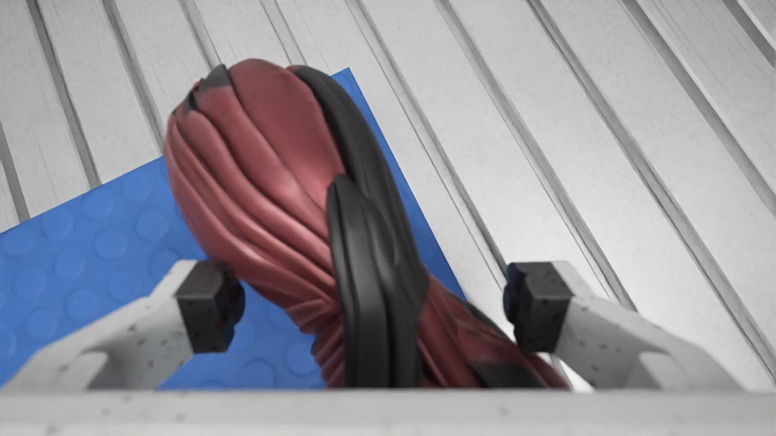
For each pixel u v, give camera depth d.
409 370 0.083
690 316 0.214
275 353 0.224
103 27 0.275
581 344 0.086
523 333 0.092
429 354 0.085
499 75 0.246
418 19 0.256
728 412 0.051
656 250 0.221
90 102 0.265
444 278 0.223
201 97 0.104
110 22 0.277
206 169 0.097
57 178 0.258
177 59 0.266
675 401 0.053
